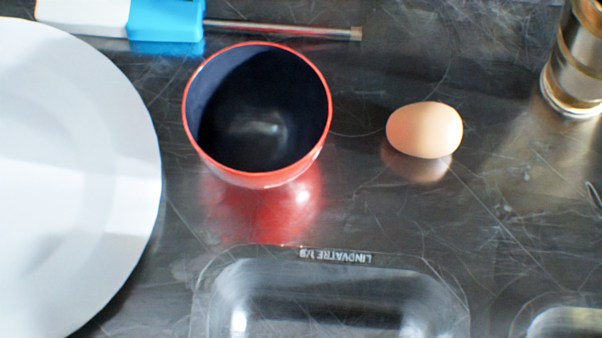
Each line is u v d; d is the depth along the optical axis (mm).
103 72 728
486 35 776
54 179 705
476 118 748
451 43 772
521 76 763
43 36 737
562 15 674
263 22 755
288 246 634
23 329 653
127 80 725
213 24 754
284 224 708
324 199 717
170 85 748
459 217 716
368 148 734
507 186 727
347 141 736
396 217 714
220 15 773
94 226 687
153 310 680
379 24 776
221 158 706
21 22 740
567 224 717
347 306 680
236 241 702
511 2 789
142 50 758
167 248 698
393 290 662
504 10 786
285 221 709
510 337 617
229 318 669
